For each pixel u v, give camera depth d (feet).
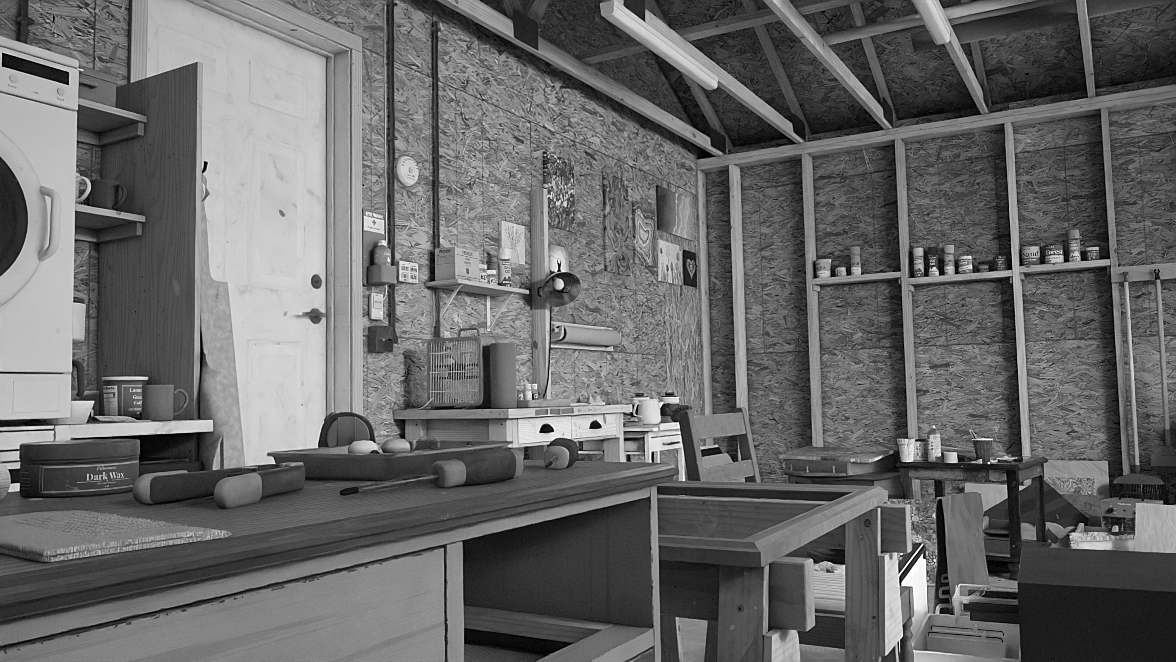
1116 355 17.835
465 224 14.475
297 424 11.795
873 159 20.878
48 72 6.776
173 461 8.140
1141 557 8.500
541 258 15.917
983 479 15.048
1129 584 7.360
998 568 15.269
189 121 8.580
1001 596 8.374
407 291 13.212
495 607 3.831
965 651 8.808
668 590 4.237
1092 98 18.267
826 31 19.223
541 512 2.846
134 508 2.348
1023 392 18.642
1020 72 19.073
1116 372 18.217
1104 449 18.255
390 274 12.462
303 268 12.021
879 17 18.616
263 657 1.914
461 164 14.469
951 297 19.876
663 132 21.077
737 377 21.792
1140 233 18.125
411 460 3.108
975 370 19.555
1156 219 17.997
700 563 4.164
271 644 1.934
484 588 3.864
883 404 20.493
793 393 21.552
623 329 18.867
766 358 21.930
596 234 18.103
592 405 13.839
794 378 21.558
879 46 19.272
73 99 6.936
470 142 14.703
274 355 11.531
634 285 19.401
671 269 20.899
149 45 10.250
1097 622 7.276
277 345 11.584
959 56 15.968
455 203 14.284
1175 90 17.549
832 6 14.448
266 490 2.527
